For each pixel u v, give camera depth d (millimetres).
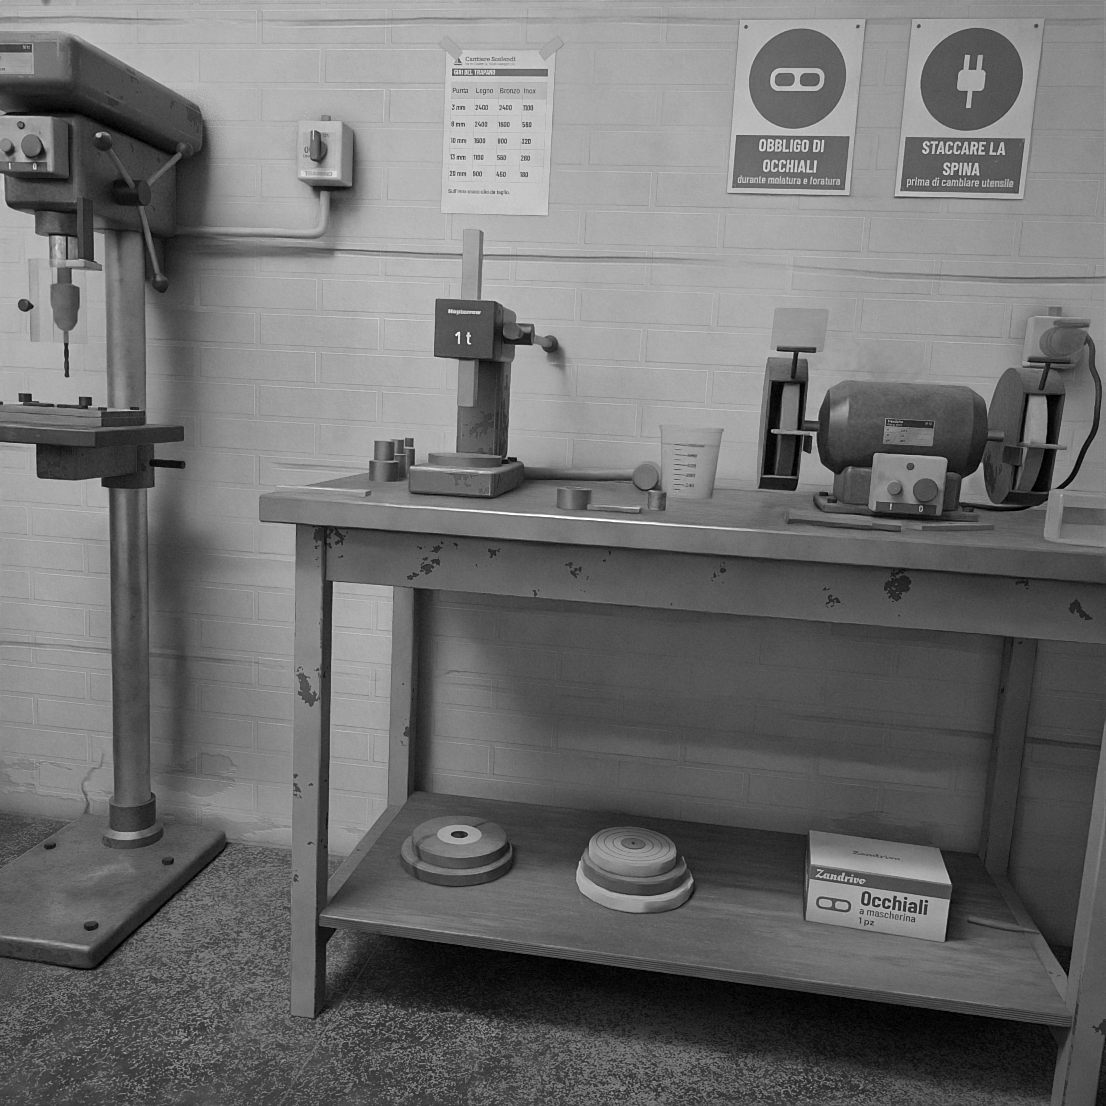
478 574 1503
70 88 1614
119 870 2012
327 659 1578
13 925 1795
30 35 1604
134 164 1853
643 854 1726
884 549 1356
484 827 1859
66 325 1799
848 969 1543
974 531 1484
